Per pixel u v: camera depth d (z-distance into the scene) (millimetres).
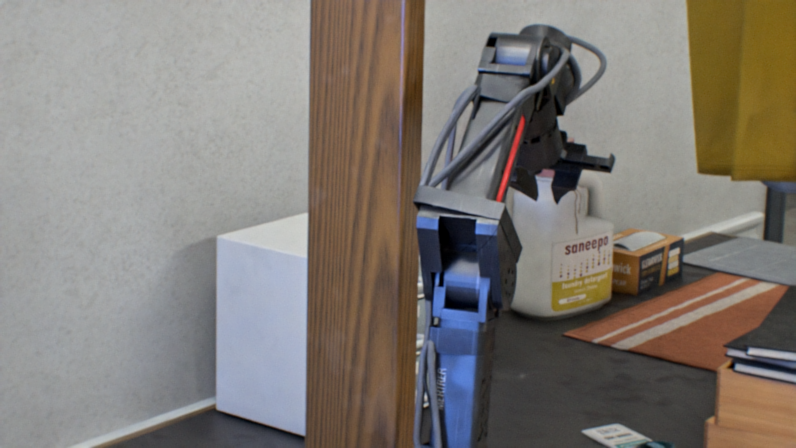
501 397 2942
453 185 2089
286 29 2904
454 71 3234
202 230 2839
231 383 2820
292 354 2738
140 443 2727
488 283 2083
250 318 2775
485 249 2057
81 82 2615
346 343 2294
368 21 2190
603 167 2320
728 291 3506
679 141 3821
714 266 3660
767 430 2595
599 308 3397
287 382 2753
